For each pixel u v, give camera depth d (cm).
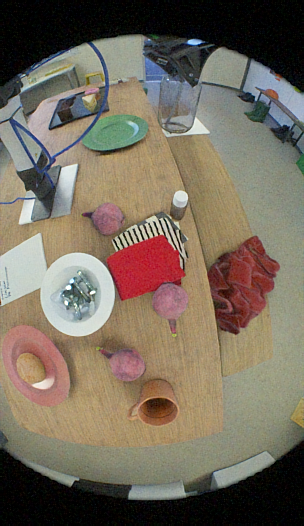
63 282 39.7
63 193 45.7
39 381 33.3
